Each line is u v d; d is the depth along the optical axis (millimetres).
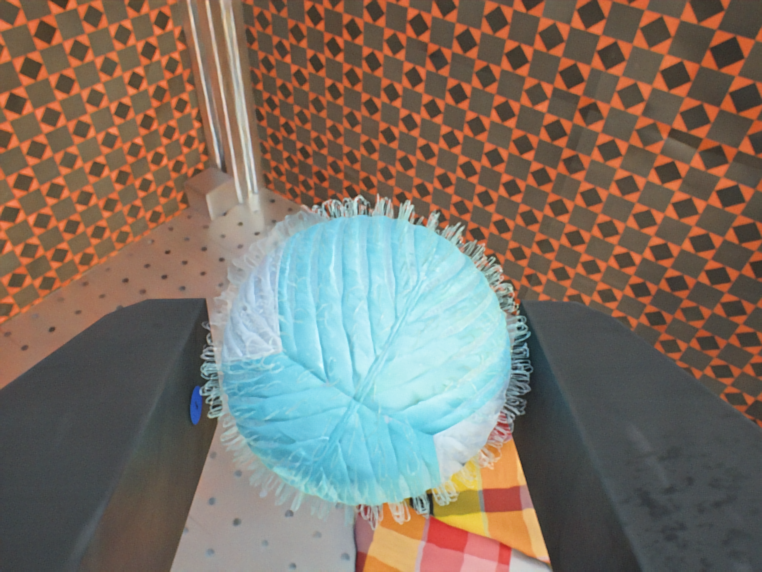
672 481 66
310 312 78
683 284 421
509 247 498
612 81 366
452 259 86
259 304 83
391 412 76
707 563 57
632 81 359
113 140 511
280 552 385
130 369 81
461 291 83
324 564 381
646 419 75
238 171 609
